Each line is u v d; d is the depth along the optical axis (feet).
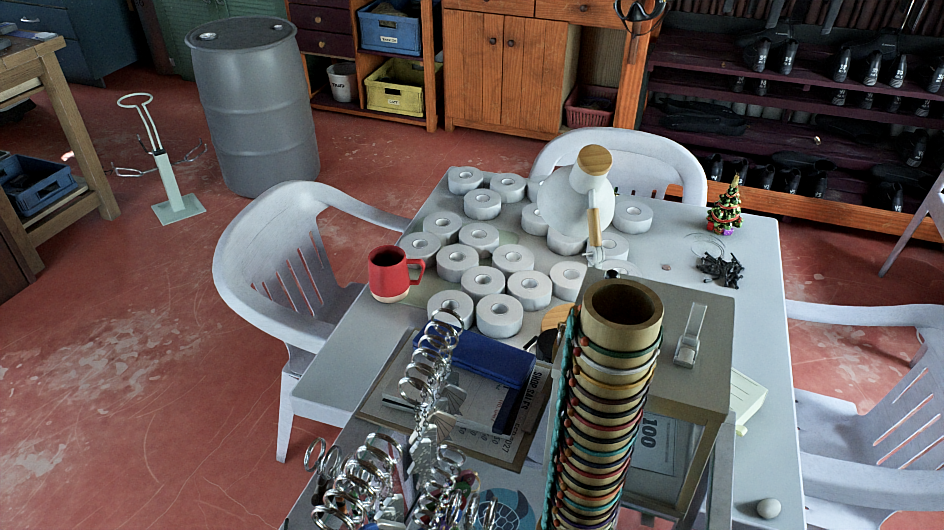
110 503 5.877
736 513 3.244
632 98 8.970
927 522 5.719
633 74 8.766
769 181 9.272
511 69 10.607
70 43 12.761
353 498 1.064
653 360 1.424
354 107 12.112
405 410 2.437
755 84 9.890
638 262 4.884
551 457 1.752
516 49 10.372
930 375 4.367
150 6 13.120
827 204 8.931
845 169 10.143
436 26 11.458
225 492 5.964
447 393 1.534
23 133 11.811
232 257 4.863
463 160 10.979
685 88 10.115
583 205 3.691
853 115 9.495
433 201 5.572
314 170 10.190
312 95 12.595
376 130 11.888
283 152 9.503
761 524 3.196
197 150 11.278
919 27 9.444
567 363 1.517
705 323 2.038
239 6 12.034
